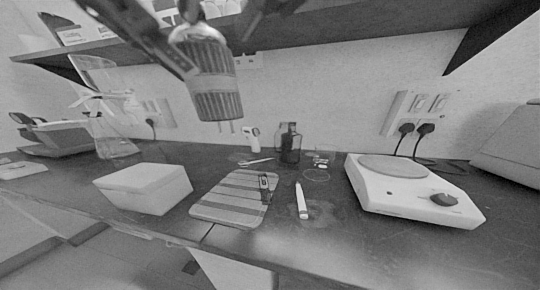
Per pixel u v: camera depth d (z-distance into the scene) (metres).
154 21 0.111
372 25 0.334
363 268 0.173
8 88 0.637
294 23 0.322
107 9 0.098
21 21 0.646
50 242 0.793
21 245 0.715
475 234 0.217
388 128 0.472
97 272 0.690
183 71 0.151
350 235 0.217
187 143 0.760
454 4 0.266
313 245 0.202
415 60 0.404
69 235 0.790
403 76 0.428
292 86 0.520
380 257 0.186
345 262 0.180
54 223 0.736
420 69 0.411
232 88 0.191
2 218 0.660
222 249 0.199
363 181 0.275
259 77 0.532
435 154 0.520
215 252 0.210
